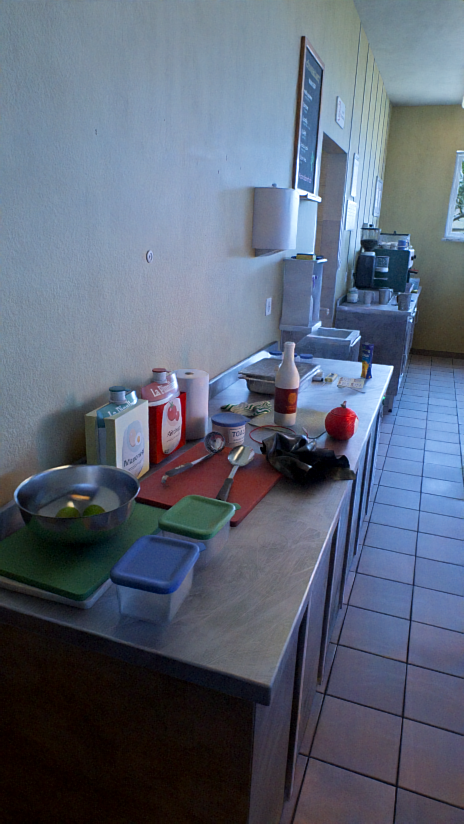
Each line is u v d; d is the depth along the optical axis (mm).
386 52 4763
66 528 996
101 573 1000
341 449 1708
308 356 2643
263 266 2668
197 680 847
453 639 2152
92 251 1337
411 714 1805
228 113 2003
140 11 1386
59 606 955
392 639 2140
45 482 1166
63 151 1187
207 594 1001
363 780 1580
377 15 3979
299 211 3176
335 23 3362
